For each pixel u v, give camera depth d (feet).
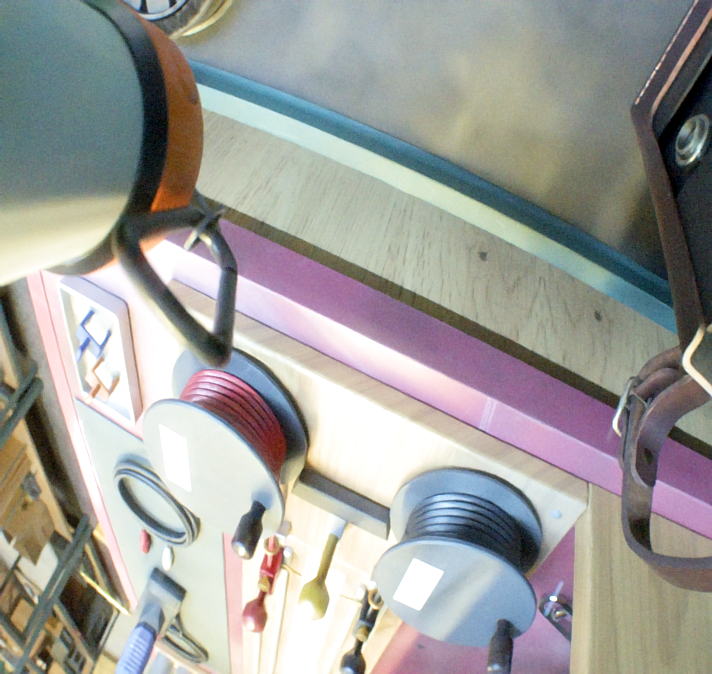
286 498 1.185
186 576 1.845
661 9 0.654
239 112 0.936
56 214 0.196
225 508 1.002
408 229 1.186
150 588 1.867
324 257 1.061
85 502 9.738
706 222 0.469
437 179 0.903
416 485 0.967
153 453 0.983
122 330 1.078
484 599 0.891
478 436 0.928
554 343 1.078
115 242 0.226
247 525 0.898
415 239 1.170
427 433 0.915
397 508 1.027
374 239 1.134
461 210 0.910
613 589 0.798
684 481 0.888
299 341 0.967
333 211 1.160
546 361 1.038
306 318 0.930
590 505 0.893
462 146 0.895
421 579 0.912
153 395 1.238
